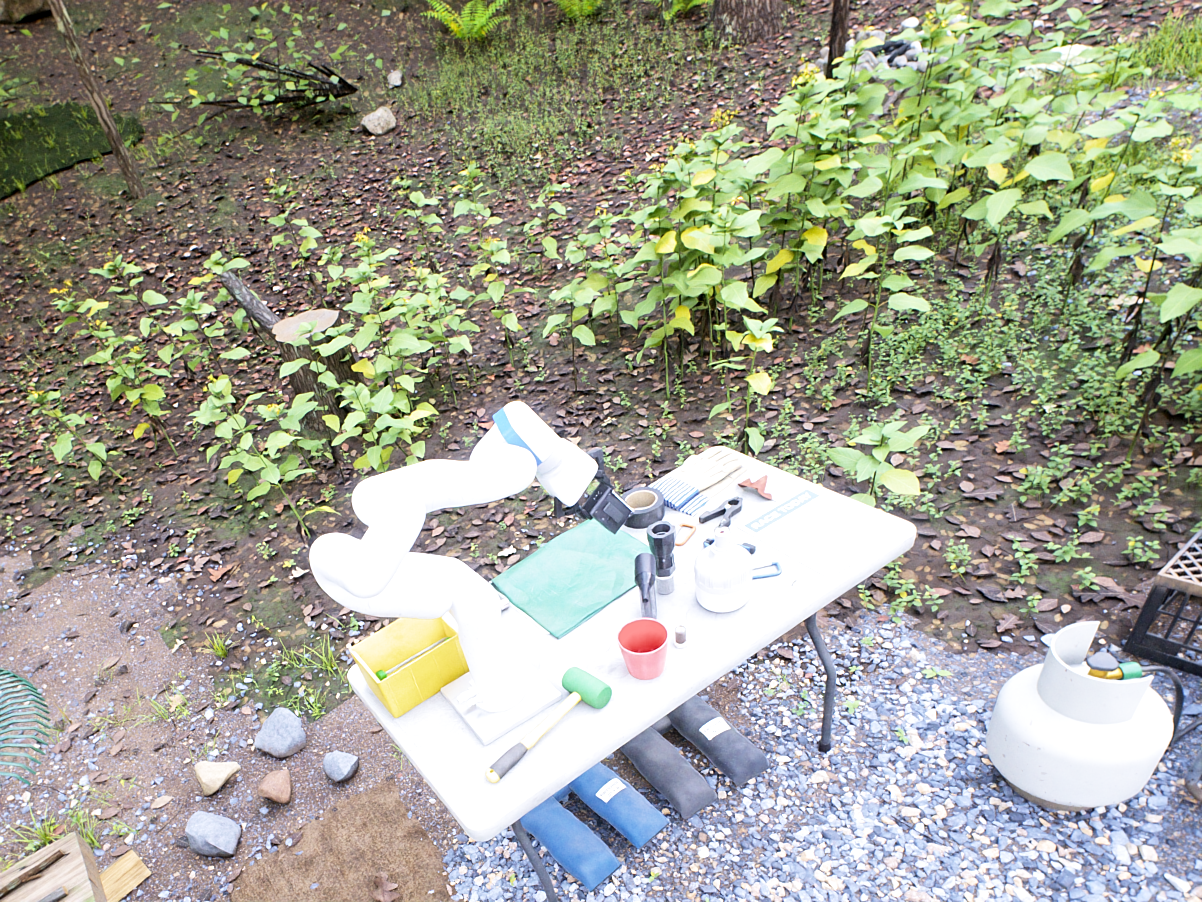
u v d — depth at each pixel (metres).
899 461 3.209
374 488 1.324
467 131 7.329
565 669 1.785
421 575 1.474
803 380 3.761
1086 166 4.405
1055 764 1.961
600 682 1.661
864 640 2.610
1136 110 3.132
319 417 4.398
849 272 3.211
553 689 1.726
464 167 6.932
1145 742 1.894
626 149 6.618
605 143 6.598
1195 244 2.519
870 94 3.719
